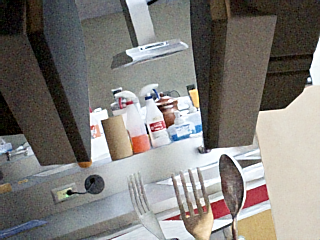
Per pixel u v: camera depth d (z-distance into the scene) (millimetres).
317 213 802
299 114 775
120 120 3416
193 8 100
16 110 84
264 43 77
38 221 3041
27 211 3167
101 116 8765
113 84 12038
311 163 790
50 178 3333
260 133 756
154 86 3536
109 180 3340
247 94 88
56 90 81
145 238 2351
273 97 99
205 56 86
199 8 88
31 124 87
